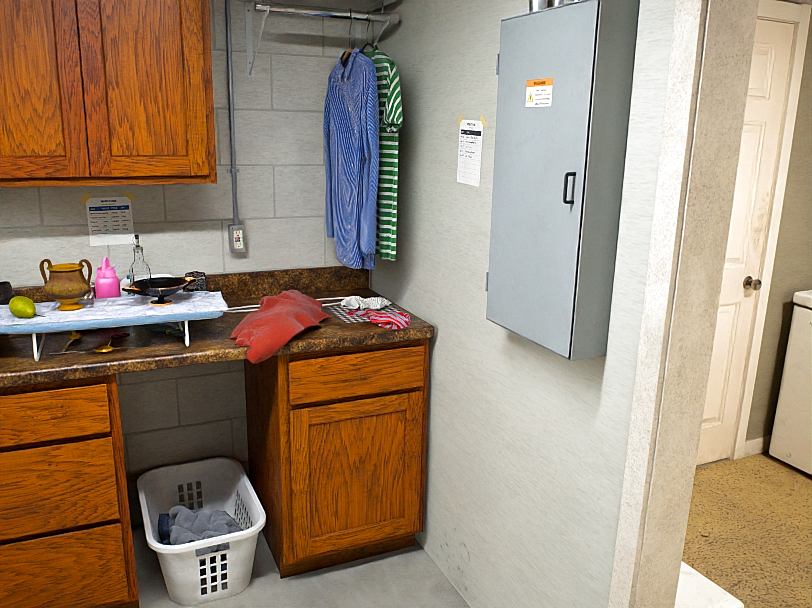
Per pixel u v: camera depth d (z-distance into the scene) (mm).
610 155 1418
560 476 1751
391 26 2464
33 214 2287
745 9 1243
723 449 3330
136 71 2033
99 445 1945
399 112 2183
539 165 1546
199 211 2513
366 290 2808
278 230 2654
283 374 2151
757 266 3115
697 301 1371
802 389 3165
